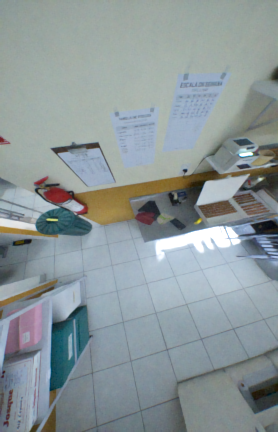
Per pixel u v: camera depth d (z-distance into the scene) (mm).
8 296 1039
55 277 1531
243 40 303
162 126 483
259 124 542
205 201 1006
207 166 852
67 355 890
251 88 407
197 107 439
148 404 1037
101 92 342
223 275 1530
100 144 502
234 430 757
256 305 1374
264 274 1532
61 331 916
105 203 1102
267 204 1037
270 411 811
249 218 973
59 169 588
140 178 819
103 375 1121
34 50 253
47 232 1221
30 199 2160
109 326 1293
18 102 326
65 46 257
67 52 265
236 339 1235
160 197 1124
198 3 241
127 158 611
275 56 346
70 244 1744
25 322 811
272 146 732
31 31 233
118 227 1873
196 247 1710
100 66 294
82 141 473
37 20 224
